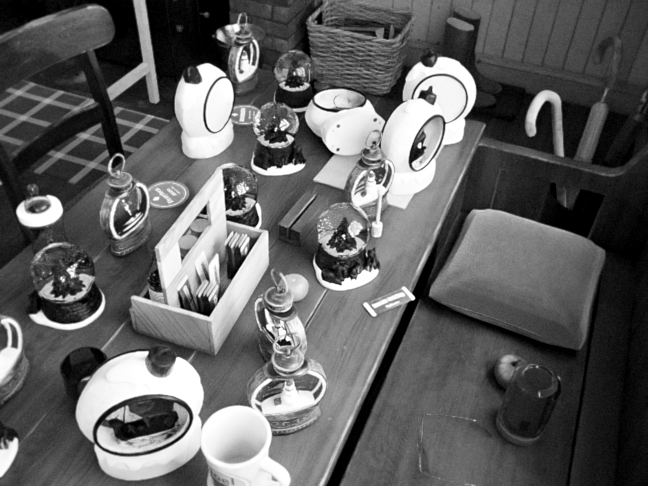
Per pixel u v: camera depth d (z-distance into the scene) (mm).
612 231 1733
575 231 1891
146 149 1528
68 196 2581
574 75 3174
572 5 2996
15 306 1166
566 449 1330
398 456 1303
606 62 3090
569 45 3109
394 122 1348
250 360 1098
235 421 900
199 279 1162
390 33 3273
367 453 1306
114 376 845
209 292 1076
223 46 2951
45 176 2668
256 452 936
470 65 3213
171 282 1056
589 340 1568
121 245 1251
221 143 1519
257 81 1754
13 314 1152
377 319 1174
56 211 1170
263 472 887
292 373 917
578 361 1493
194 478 943
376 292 1222
